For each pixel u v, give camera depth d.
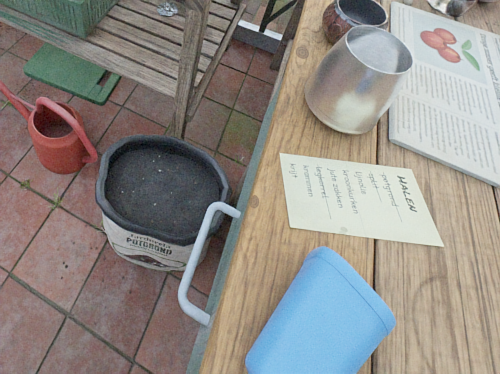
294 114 0.432
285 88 0.460
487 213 0.362
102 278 0.998
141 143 0.946
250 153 1.308
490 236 0.346
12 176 1.183
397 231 0.342
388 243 0.334
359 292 0.253
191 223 0.838
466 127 0.429
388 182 0.378
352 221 0.346
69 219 1.101
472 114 0.444
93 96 1.401
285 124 0.421
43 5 1.250
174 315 0.951
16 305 0.941
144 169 0.930
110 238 0.934
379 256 0.326
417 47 0.526
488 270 0.324
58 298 0.958
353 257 0.323
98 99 1.393
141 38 1.289
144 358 0.885
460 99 0.460
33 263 1.011
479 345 0.284
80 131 1.039
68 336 0.904
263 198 0.356
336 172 0.381
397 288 0.309
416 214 0.355
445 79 0.483
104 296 0.969
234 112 1.432
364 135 0.418
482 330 0.292
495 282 0.317
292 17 1.392
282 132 0.412
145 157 0.953
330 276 0.261
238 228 0.396
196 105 1.118
